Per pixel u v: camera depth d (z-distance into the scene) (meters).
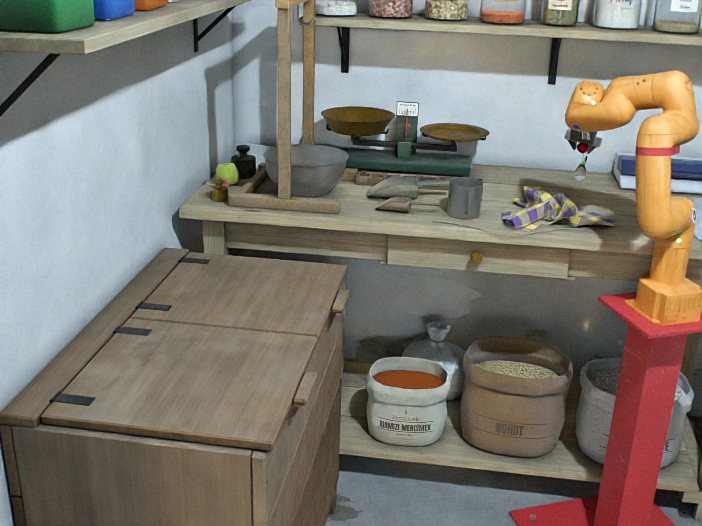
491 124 2.701
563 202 2.212
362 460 2.679
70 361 1.672
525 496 2.529
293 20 2.677
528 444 2.473
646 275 2.039
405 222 2.196
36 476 1.529
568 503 2.482
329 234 2.296
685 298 1.944
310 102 2.460
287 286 2.043
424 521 2.413
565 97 2.634
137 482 1.496
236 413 1.517
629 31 2.354
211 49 2.527
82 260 1.791
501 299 2.918
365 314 3.020
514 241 2.154
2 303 1.488
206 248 2.354
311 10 2.362
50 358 1.684
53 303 1.678
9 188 1.480
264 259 2.198
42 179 1.593
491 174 2.636
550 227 2.191
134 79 1.981
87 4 1.312
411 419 2.501
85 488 1.521
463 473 2.629
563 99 2.637
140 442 1.463
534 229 2.173
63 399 1.540
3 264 1.481
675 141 1.819
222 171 2.420
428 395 2.472
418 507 2.470
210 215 2.259
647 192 1.840
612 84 1.962
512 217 2.177
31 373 1.612
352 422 2.663
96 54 1.772
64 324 1.732
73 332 1.776
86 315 1.832
